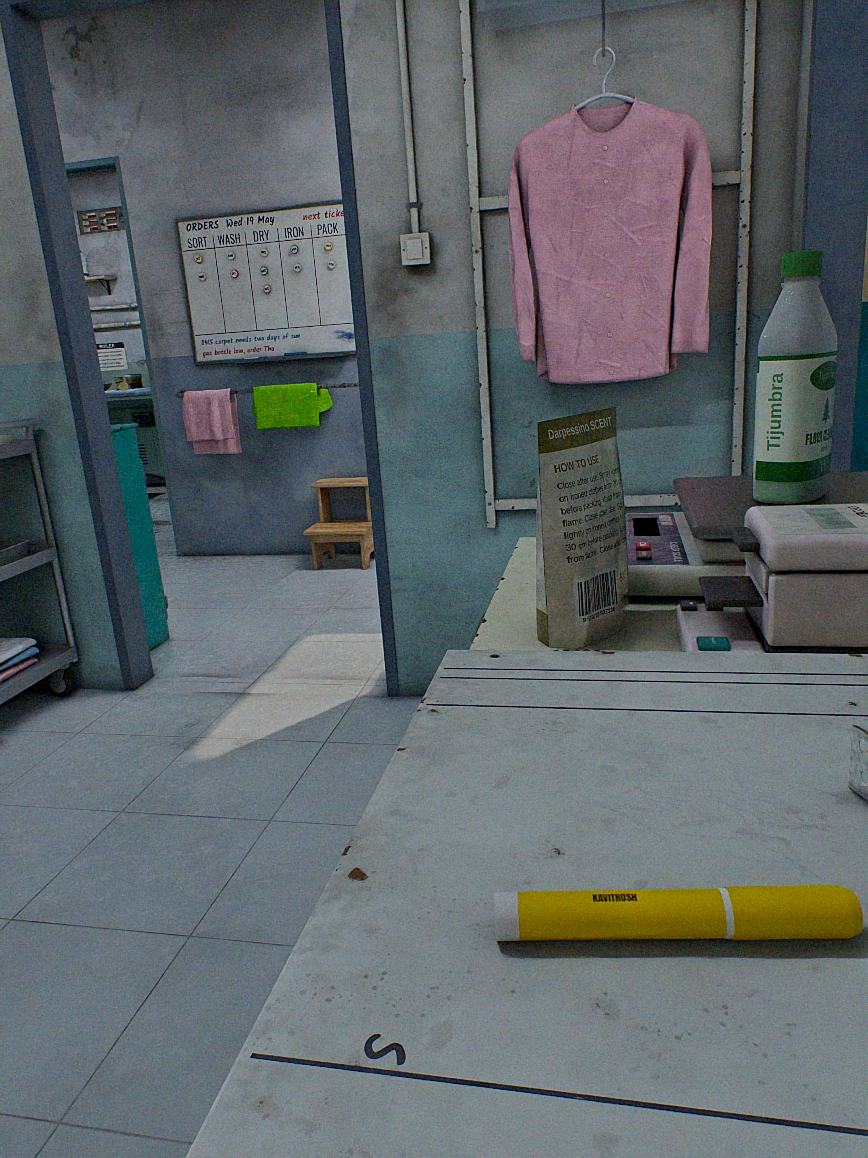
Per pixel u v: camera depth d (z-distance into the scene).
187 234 4.160
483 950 0.285
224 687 2.783
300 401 4.190
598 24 1.990
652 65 1.991
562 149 1.978
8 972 1.531
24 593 2.798
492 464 2.330
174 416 4.466
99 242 7.501
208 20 3.868
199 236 4.150
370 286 2.275
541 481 0.704
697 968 0.271
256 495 4.498
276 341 4.221
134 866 1.827
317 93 3.860
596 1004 0.259
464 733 0.444
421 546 2.458
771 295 2.078
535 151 1.992
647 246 2.003
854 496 0.889
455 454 2.359
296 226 4.039
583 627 0.741
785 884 0.308
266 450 4.412
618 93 2.022
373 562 4.262
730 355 2.137
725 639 0.659
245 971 1.491
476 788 0.389
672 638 0.752
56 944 1.597
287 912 1.641
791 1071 0.231
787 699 0.457
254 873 1.772
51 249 2.429
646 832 0.346
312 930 0.301
